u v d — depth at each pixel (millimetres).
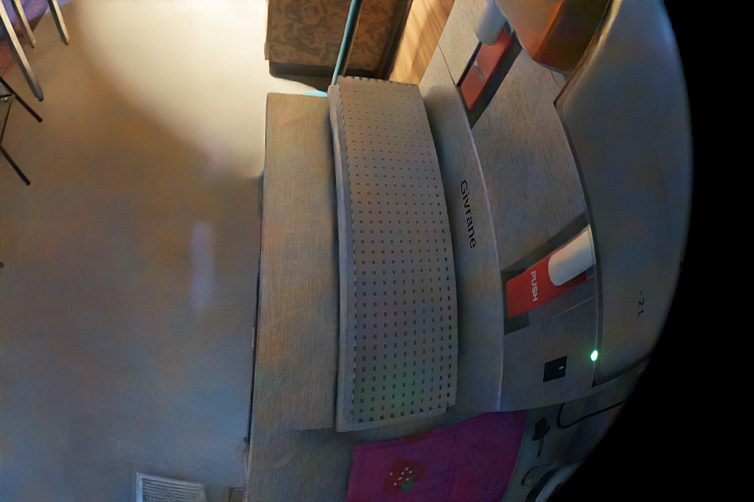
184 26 1949
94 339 1170
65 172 1505
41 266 1297
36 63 1847
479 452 251
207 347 1174
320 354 344
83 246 1346
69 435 963
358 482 259
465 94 327
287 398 321
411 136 407
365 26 1468
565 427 213
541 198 208
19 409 988
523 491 170
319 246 403
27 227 1376
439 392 261
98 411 1030
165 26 1952
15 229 1369
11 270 1279
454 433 275
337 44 1574
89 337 1172
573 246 139
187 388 1097
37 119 1616
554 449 201
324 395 321
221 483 904
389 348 290
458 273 328
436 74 404
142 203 1439
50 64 1836
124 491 858
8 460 841
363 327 325
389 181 374
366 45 1558
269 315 366
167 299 1257
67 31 1972
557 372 136
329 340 351
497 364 219
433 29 1087
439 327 295
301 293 377
